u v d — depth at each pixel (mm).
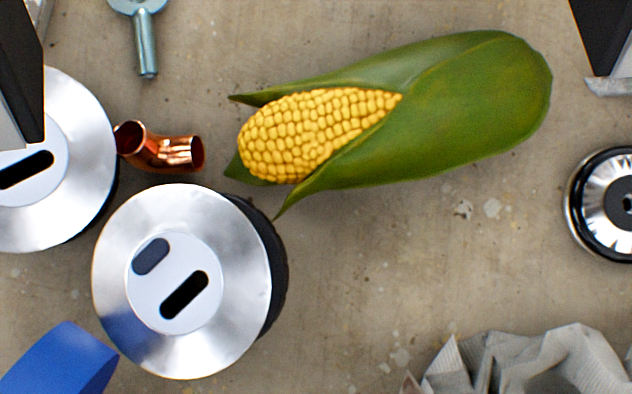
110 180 400
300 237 448
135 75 451
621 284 455
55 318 439
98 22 452
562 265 454
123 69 451
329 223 450
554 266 454
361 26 459
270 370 442
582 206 444
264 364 442
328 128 400
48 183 394
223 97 452
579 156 460
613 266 456
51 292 440
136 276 391
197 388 439
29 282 439
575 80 463
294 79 455
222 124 451
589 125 461
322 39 458
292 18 458
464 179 455
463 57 402
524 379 425
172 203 388
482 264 452
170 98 451
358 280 448
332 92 404
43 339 350
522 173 457
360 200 452
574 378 410
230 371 441
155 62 445
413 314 448
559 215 457
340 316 446
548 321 452
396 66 404
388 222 451
